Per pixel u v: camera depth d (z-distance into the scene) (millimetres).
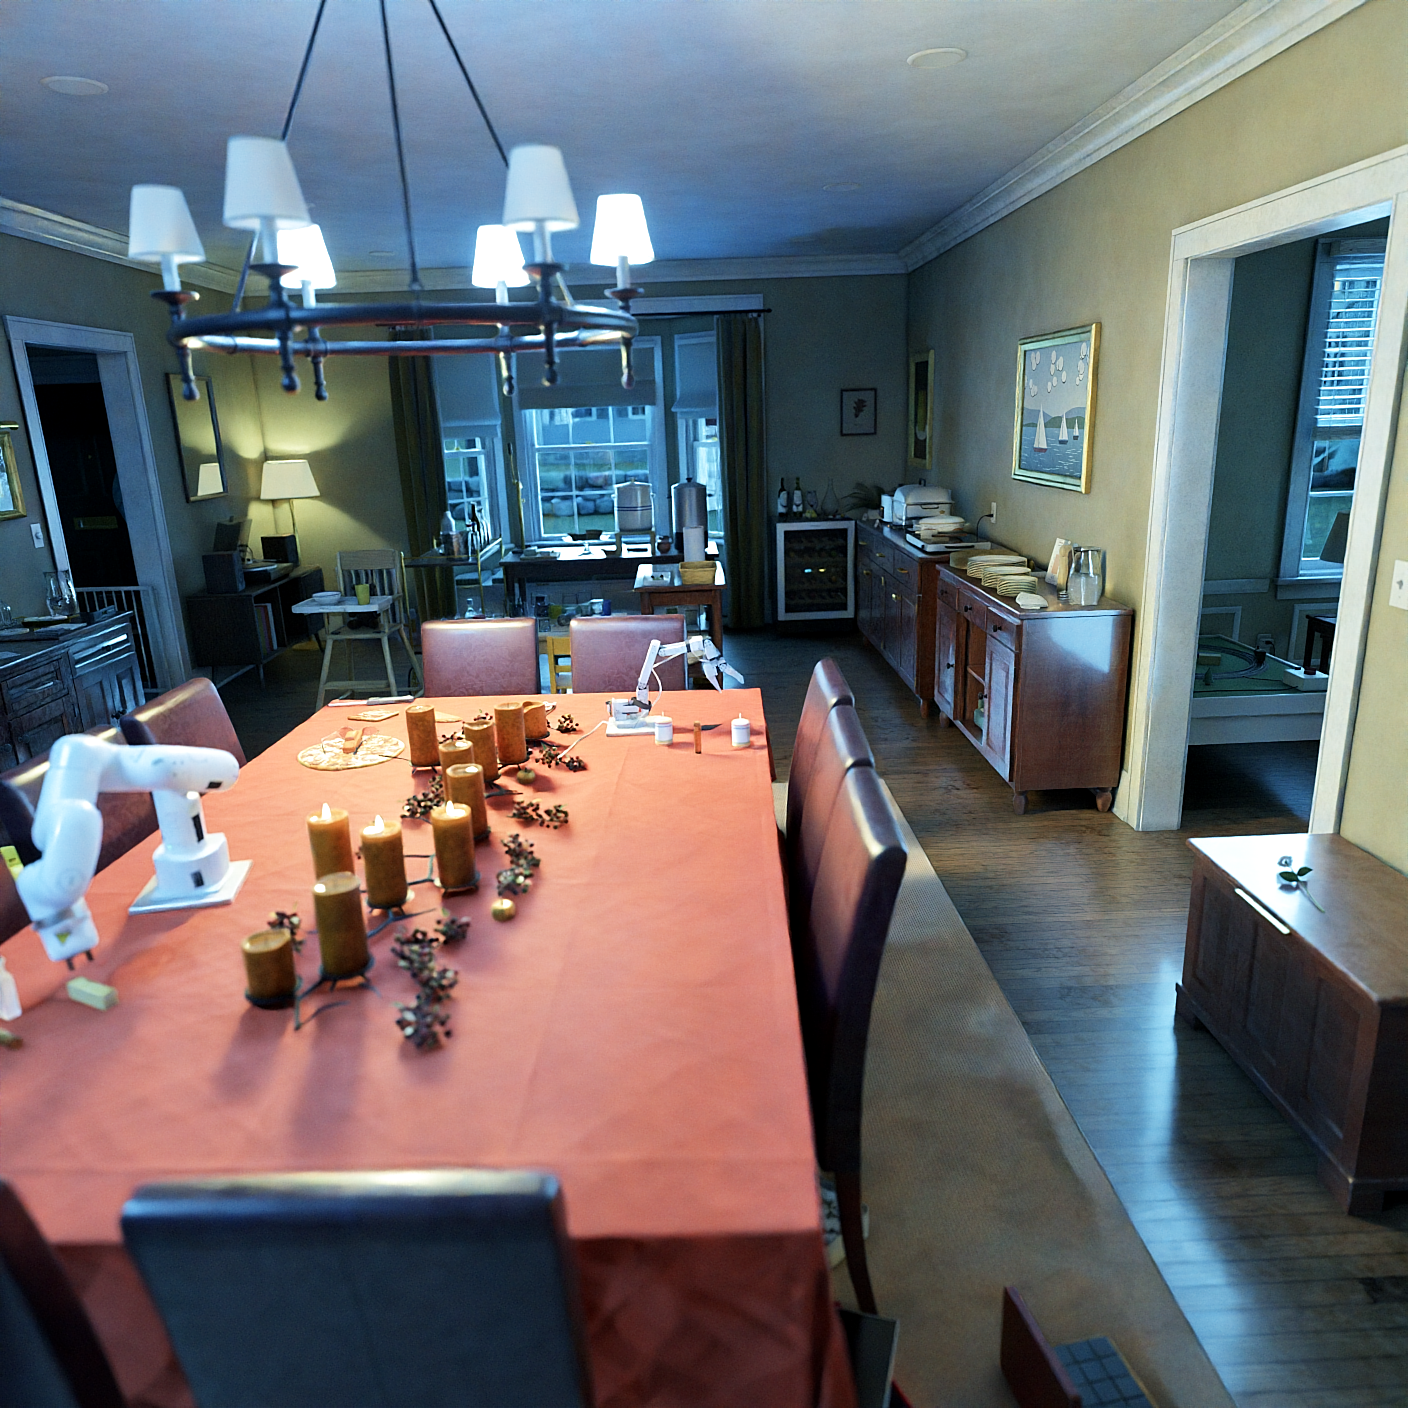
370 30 2948
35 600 5103
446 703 3486
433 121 3869
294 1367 1060
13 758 4171
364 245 6520
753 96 3705
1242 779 4673
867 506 8249
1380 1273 2047
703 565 5848
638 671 3641
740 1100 1431
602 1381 1245
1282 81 3007
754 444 7775
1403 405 2562
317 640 7911
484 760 2632
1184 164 3594
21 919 2101
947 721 5552
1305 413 5094
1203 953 2788
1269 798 4444
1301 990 2340
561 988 1727
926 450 7334
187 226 1884
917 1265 2099
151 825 2568
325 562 8262
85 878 1693
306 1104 1456
